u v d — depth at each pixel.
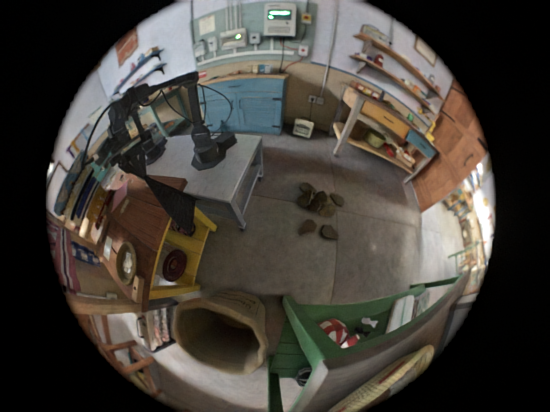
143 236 0.302
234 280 0.706
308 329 0.223
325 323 0.387
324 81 0.900
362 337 0.337
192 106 0.364
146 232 0.311
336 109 1.155
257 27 0.370
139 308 0.168
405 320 0.270
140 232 0.307
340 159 1.254
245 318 0.295
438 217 0.920
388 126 0.699
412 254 0.720
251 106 1.082
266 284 0.703
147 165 0.612
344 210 0.954
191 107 0.367
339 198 0.977
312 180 1.084
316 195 0.938
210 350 0.264
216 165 0.577
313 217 0.921
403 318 0.284
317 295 0.662
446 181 0.467
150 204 0.367
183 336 0.237
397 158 1.048
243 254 0.789
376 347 0.060
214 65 0.812
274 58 0.754
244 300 0.490
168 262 0.480
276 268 0.752
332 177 1.114
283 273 0.738
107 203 0.334
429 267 0.592
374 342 0.099
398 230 0.857
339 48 0.460
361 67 0.525
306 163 1.184
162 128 1.122
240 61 0.807
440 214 0.950
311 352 0.136
